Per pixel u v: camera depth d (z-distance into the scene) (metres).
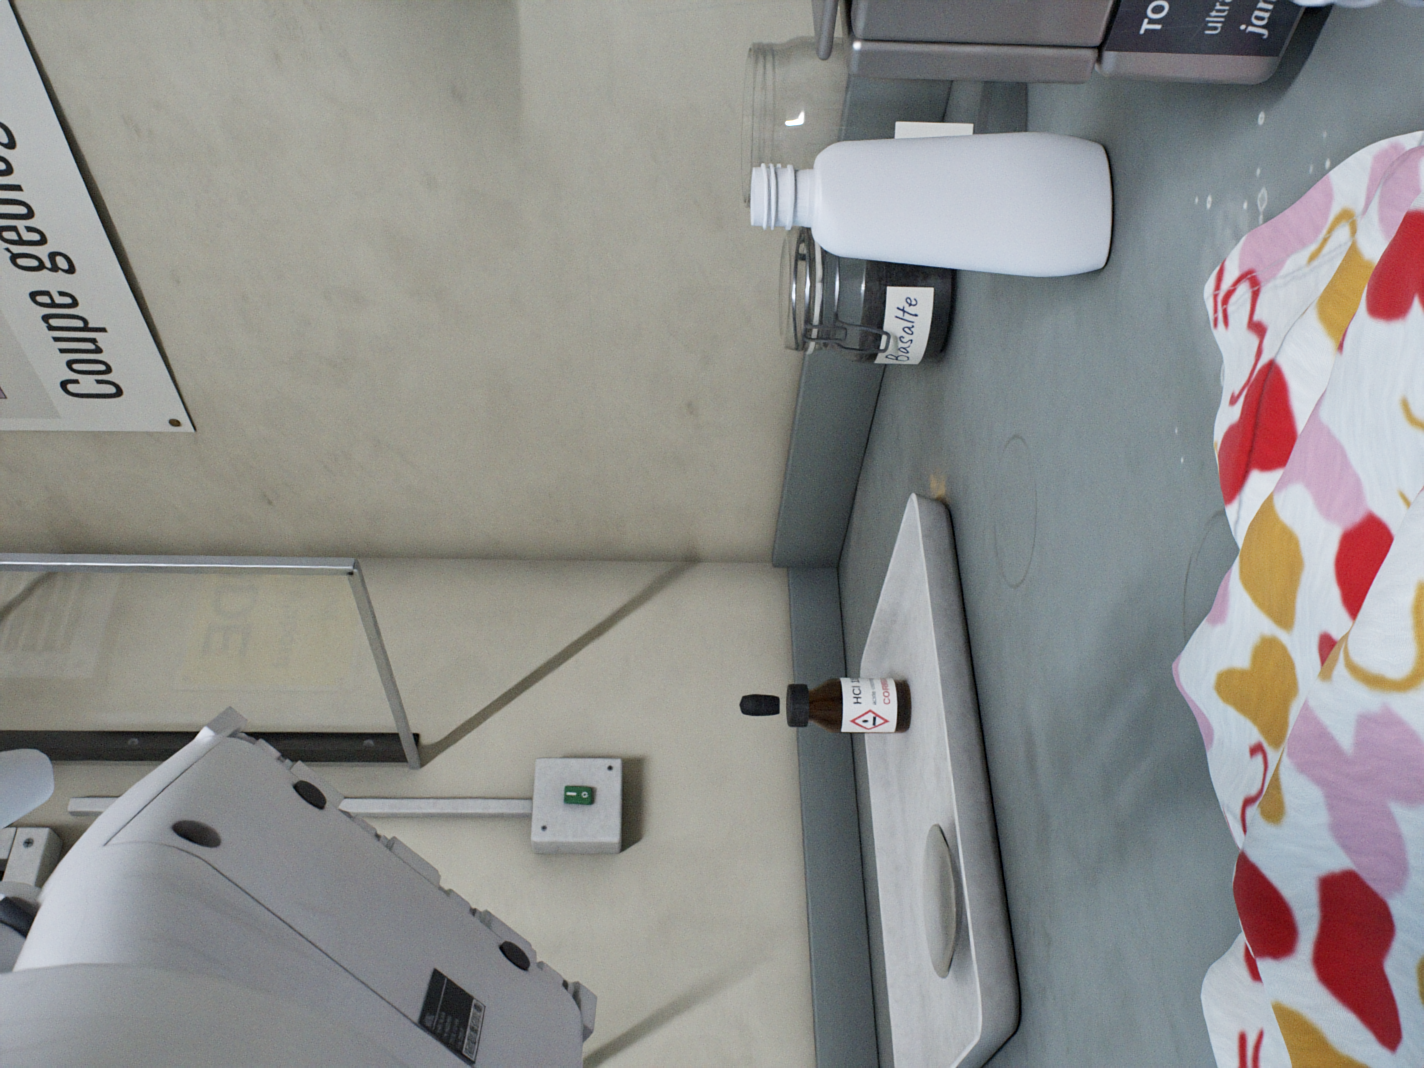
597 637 1.158
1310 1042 0.299
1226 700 0.349
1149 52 0.342
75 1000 0.101
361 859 0.192
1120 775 0.483
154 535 1.158
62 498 1.111
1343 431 0.278
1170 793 0.437
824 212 0.492
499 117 0.800
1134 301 0.476
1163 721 0.444
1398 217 0.286
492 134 0.810
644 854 1.049
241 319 0.939
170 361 0.974
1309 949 0.297
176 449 1.059
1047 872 0.568
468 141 0.814
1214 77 0.350
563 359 0.979
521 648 1.148
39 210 0.847
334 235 0.875
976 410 0.701
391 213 0.861
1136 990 0.465
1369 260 0.298
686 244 0.887
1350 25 0.332
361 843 0.199
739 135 0.814
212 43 0.755
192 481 1.095
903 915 0.832
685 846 1.055
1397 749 0.249
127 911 0.144
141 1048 0.093
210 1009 0.102
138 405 1.010
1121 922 0.480
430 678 1.128
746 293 0.926
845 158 0.495
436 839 1.048
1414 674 0.237
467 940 0.195
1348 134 0.332
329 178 0.836
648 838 1.057
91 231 0.861
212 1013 0.101
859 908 1.017
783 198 0.493
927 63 0.345
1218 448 0.360
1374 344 0.255
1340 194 0.328
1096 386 0.515
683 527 1.161
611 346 0.968
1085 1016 0.517
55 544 1.167
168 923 0.145
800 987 0.997
